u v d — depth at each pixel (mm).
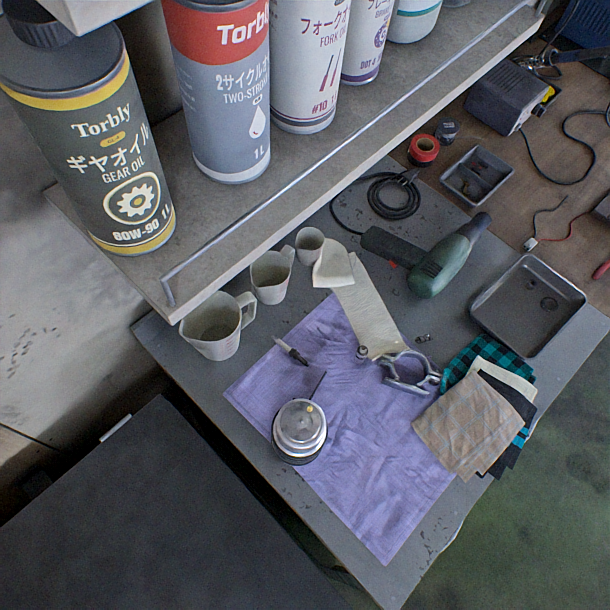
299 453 761
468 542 1592
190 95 458
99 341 812
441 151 1162
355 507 808
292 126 582
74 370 817
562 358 954
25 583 774
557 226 1091
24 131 476
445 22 697
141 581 783
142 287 487
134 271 494
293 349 900
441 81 647
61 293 665
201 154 523
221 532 819
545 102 1235
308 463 826
